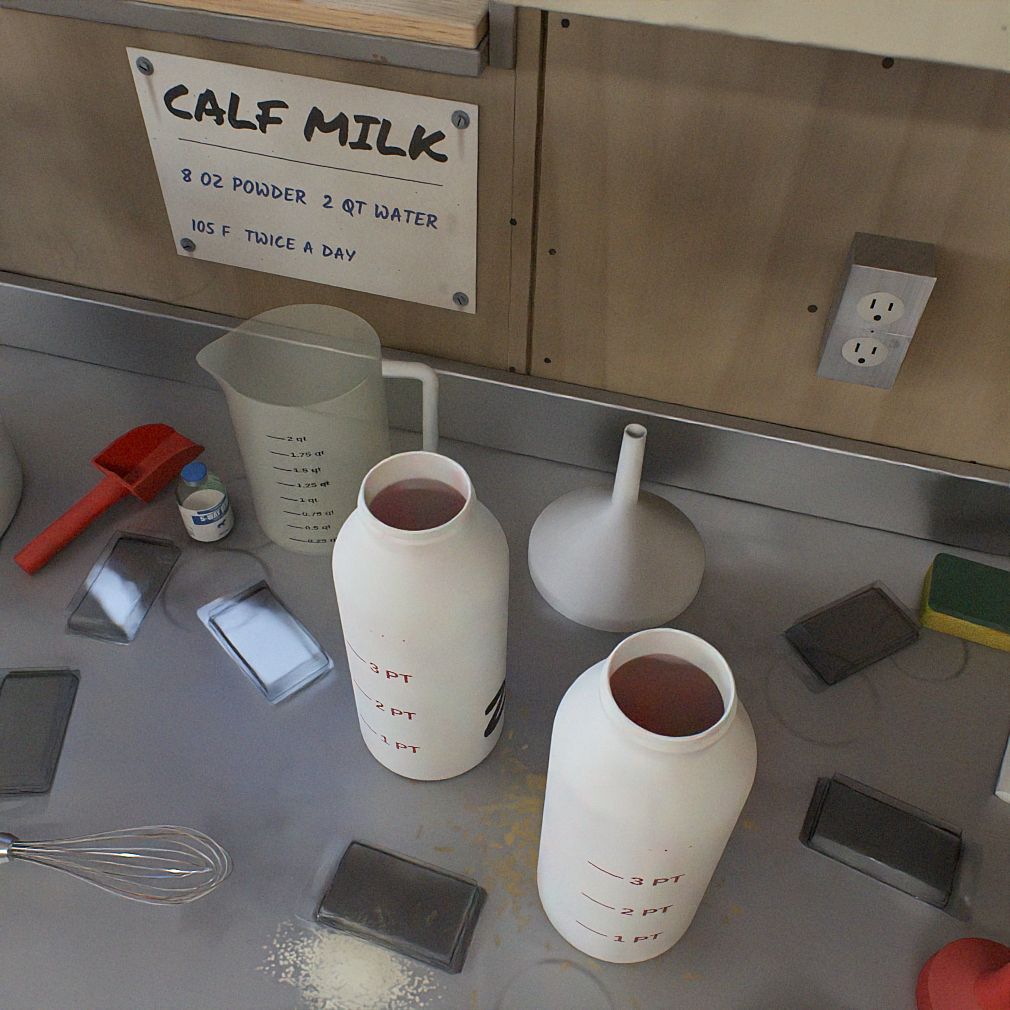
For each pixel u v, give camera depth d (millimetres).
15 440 1006
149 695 815
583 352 919
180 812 749
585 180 792
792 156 733
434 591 606
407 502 695
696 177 765
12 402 1043
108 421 1027
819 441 898
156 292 1013
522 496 968
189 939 689
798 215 765
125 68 832
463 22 698
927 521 922
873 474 899
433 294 914
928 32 386
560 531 885
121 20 772
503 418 975
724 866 730
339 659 841
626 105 739
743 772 538
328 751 785
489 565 626
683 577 871
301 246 915
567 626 868
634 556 852
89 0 767
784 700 823
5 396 1049
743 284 822
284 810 752
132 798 756
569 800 553
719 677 537
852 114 699
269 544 923
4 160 941
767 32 402
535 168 801
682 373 906
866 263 733
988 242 740
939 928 703
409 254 889
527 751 788
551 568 876
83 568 900
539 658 846
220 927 694
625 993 671
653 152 760
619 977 677
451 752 739
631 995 670
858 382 803
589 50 717
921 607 880
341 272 925
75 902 704
